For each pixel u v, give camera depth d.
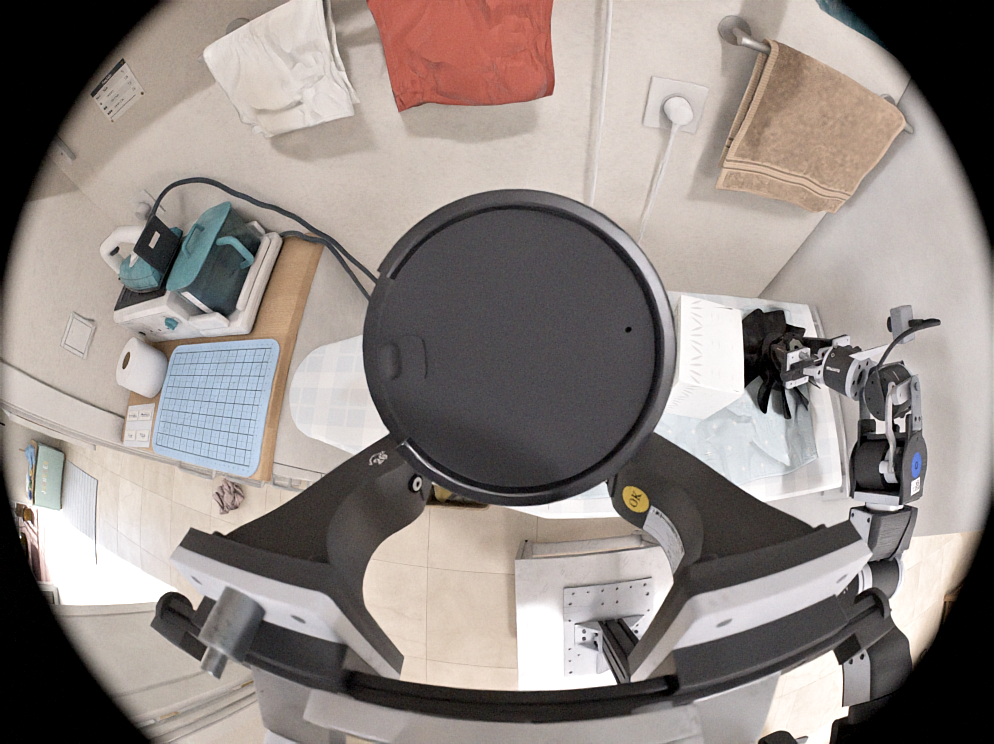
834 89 0.194
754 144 0.324
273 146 0.421
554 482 0.088
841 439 0.446
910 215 0.240
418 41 0.249
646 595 0.715
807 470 0.397
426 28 0.233
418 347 0.083
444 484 0.087
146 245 0.370
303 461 0.599
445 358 0.085
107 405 0.495
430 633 1.124
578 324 0.081
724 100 0.326
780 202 0.472
